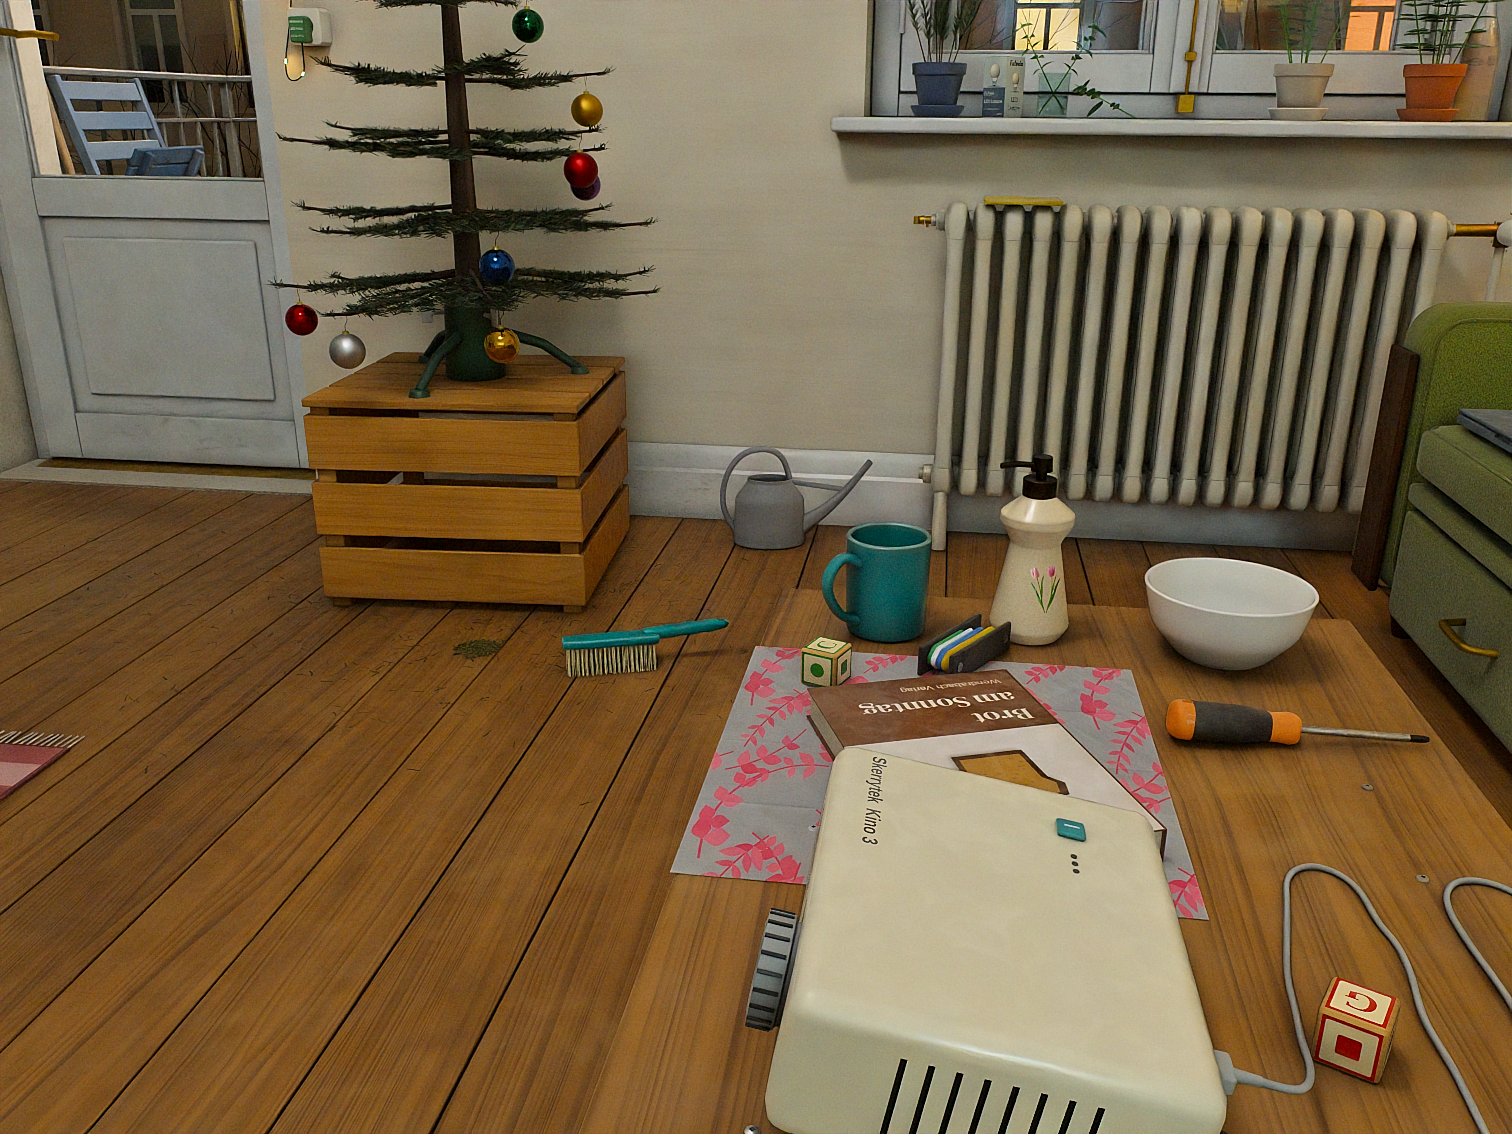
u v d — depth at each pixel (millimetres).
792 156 2645
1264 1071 655
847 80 2579
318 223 2838
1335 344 2561
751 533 2712
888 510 2857
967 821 686
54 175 3097
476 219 2194
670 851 1608
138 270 3141
